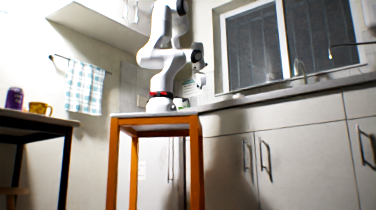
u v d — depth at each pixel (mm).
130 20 2185
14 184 1647
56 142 1933
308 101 1587
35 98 1880
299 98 1617
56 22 2082
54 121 1401
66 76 2015
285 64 2481
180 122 1420
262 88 2397
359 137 1380
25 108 1683
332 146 1476
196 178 1344
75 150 2025
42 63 1956
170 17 1736
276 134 1646
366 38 2046
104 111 2262
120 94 2399
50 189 1851
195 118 1416
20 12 1905
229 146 1790
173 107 1560
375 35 1967
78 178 2005
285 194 1553
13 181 1655
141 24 2267
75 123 1482
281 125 1641
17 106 1354
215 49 2794
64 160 1435
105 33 2235
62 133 1451
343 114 1479
